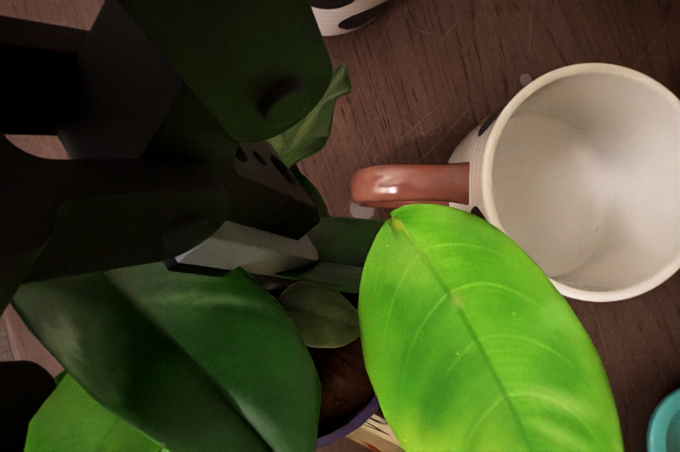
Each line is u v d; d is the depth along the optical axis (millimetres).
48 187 58
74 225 62
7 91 72
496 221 253
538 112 314
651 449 310
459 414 86
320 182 314
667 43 349
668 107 271
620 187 317
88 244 66
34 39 70
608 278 284
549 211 324
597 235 324
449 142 326
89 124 72
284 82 63
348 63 321
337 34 314
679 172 281
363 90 321
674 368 337
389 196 274
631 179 309
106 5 69
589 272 303
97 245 67
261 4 53
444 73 328
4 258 51
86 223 63
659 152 289
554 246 324
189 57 53
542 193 325
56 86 75
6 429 115
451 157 316
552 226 324
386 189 273
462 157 290
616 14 345
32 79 72
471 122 329
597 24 343
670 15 350
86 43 71
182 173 70
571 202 327
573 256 323
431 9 329
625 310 335
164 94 65
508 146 323
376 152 320
